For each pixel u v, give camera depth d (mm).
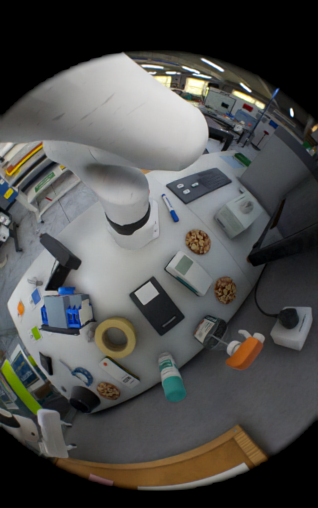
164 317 372
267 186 398
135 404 281
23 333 311
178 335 374
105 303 376
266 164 310
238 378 176
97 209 429
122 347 332
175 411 187
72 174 1503
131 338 319
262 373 138
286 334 134
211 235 442
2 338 874
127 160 100
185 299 396
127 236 336
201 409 156
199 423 119
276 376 103
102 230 415
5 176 361
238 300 408
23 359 344
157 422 168
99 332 314
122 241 371
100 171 144
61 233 403
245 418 71
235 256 436
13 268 1156
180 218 444
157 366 350
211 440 61
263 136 1704
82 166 118
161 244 421
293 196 216
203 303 397
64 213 1362
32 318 333
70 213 1367
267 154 261
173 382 206
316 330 83
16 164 419
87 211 425
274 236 210
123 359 347
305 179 156
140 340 364
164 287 398
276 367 120
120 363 343
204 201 470
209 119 530
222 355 286
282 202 295
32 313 337
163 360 313
